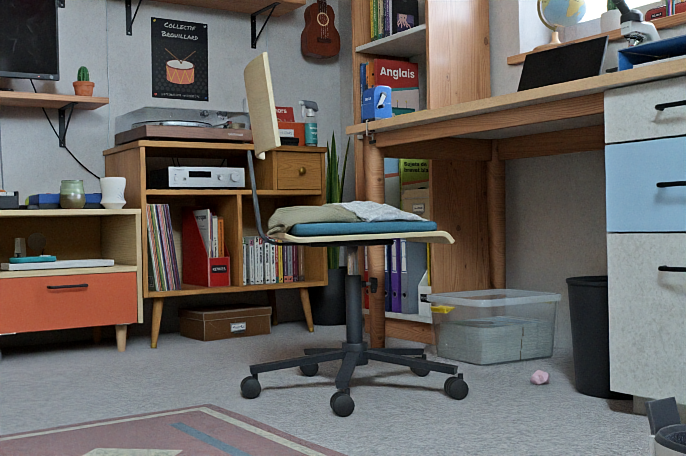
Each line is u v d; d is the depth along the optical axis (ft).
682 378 5.494
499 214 9.536
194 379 7.758
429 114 7.509
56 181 10.523
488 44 9.896
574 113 6.368
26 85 10.339
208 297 11.617
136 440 5.499
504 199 9.577
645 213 5.711
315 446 5.253
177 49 11.402
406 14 10.304
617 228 5.911
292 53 12.376
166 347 9.867
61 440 5.542
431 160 9.420
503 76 9.816
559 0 9.006
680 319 5.497
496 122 7.089
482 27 9.847
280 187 10.574
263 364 6.916
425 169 10.268
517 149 9.259
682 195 5.466
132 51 11.068
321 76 12.643
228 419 6.038
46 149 10.461
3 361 9.078
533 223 9.457
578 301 6.663
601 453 5.027
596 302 6.517
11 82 10.245
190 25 11.507
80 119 10.692
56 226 10.403
